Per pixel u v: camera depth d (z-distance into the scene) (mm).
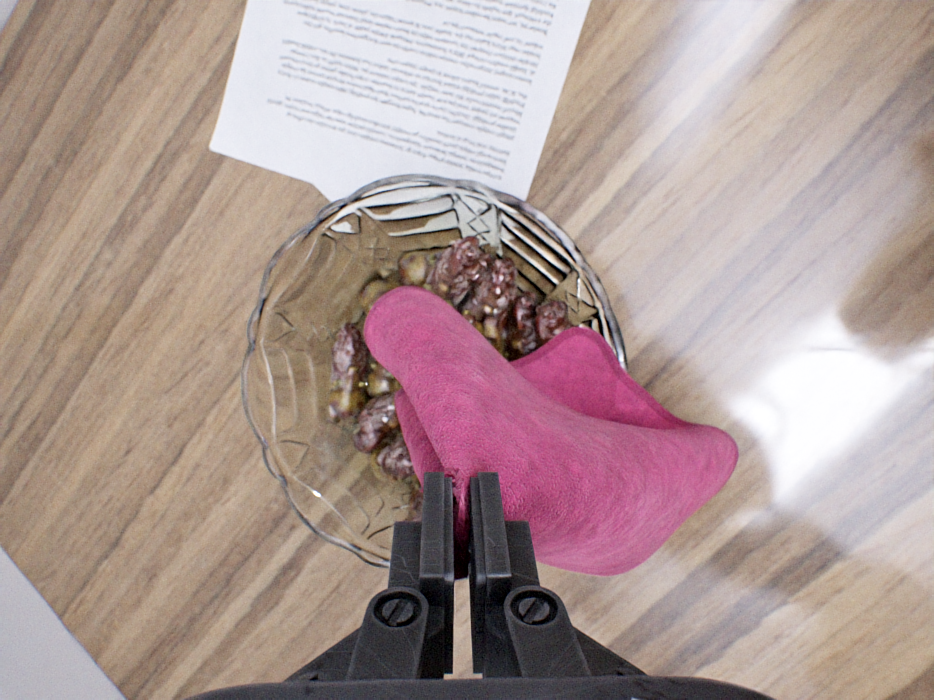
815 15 346
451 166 407
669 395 384
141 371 486
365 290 392
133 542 502
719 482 307
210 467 477
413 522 165
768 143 358
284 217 443
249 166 446
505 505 187
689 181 371
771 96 356
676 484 268
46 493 522
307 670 124
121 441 497
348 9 417
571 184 389
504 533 149
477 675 433
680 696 98
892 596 361
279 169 438
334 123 426
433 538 147
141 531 499
